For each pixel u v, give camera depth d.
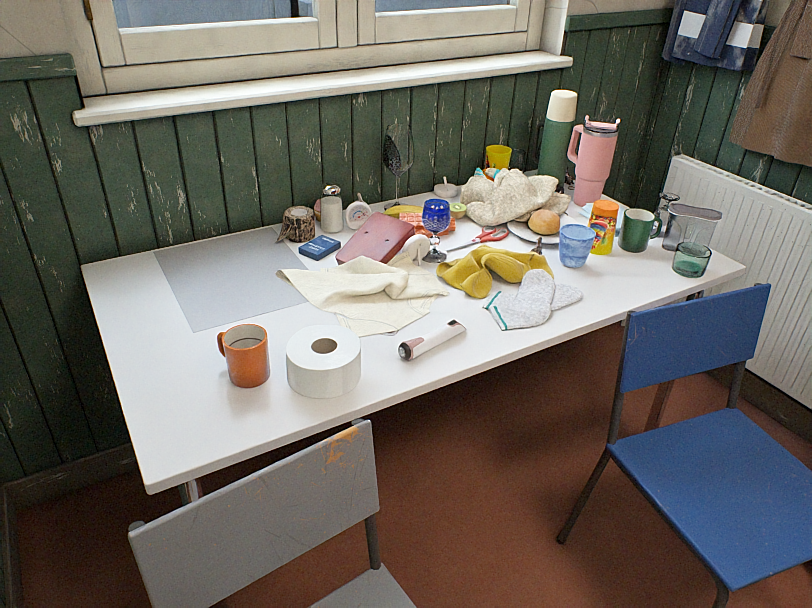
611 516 1.867
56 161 1.436
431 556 1.737
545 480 1.974
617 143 2.365
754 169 2.078
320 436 2.102
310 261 1.595
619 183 2.485
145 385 1.186
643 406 2.274
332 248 1.628
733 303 1.428
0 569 1.516
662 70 2.283
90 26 1.428
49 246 1.518
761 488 1.395
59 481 1.840
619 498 1.923
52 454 1.800
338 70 1.778
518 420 2.194
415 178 1.970
